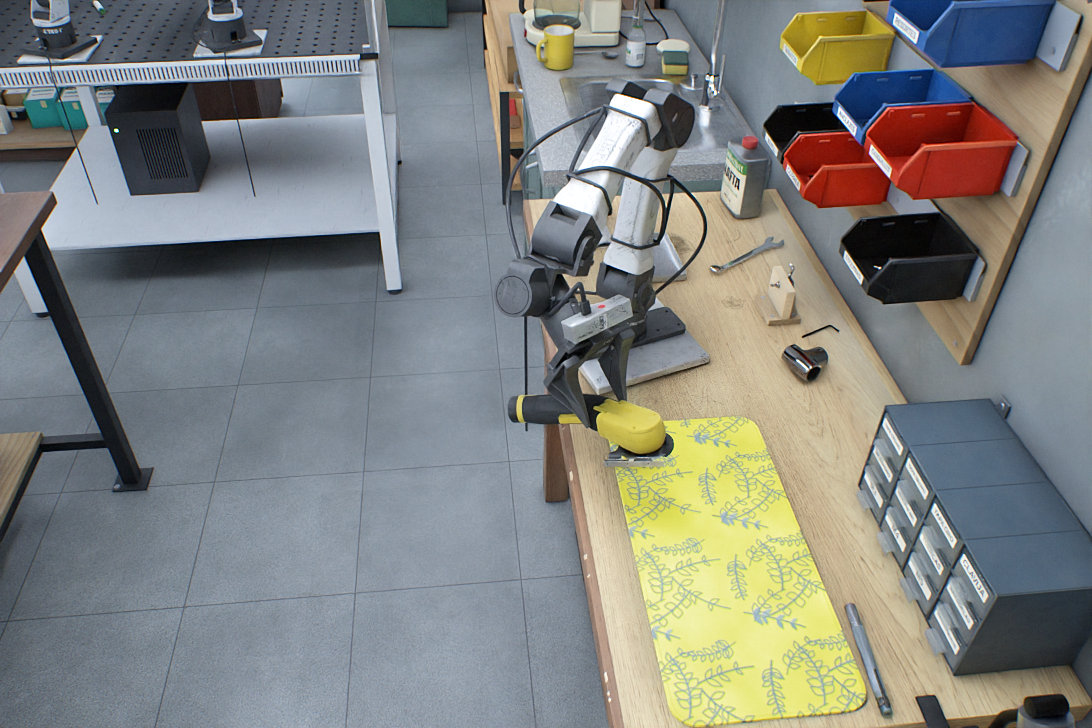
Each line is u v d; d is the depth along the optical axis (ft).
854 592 3.668
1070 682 3.363
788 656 3.420
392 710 6.244
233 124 11.688
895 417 3.742
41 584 7.027
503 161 11.285
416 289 10.187
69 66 8.003
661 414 4.484
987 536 3.256
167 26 8.785
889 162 3.546
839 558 3.801
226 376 8.983
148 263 10.544
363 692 6.347
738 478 4.132
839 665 3.392
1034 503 3.381
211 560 7.224
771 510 3.984
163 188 10.202
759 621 3.539
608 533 3.894
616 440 3.817
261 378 8.965
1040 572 3.133
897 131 3.722
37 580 7.056
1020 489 3.436
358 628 6.750
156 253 10.712
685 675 3.354
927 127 3.724
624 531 3.903
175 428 8.398
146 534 7.422
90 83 8.049
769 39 6.249
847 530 3.920
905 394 4.604
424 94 14.397
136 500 7.707
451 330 9.603
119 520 7.534
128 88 10.071
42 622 6.761
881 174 4.413
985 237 3.721
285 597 6.958
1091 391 3.220
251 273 10.404
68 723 6.144
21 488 7.113
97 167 10.737
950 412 3.770
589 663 6.542
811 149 4.659
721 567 3.740
